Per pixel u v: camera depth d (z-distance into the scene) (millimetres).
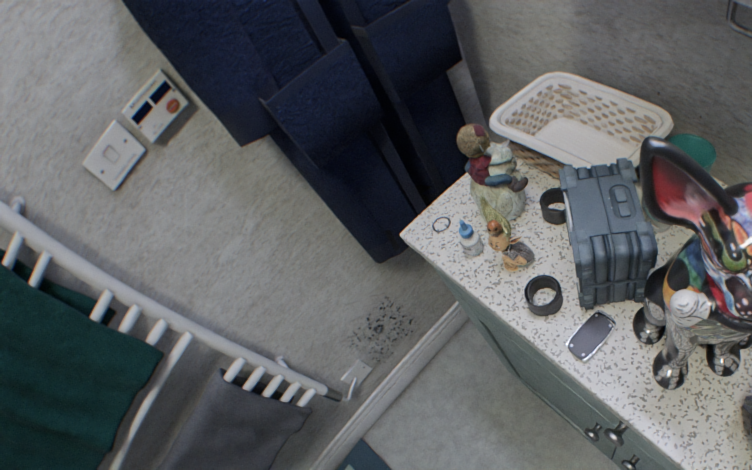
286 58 388
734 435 446
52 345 302
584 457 1296
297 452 1169
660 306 413
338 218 734
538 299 527
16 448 265
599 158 583
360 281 966
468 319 1486
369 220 750
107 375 429
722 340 389
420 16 442
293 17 335
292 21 340
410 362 1368
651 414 466
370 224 759
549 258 543
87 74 183
